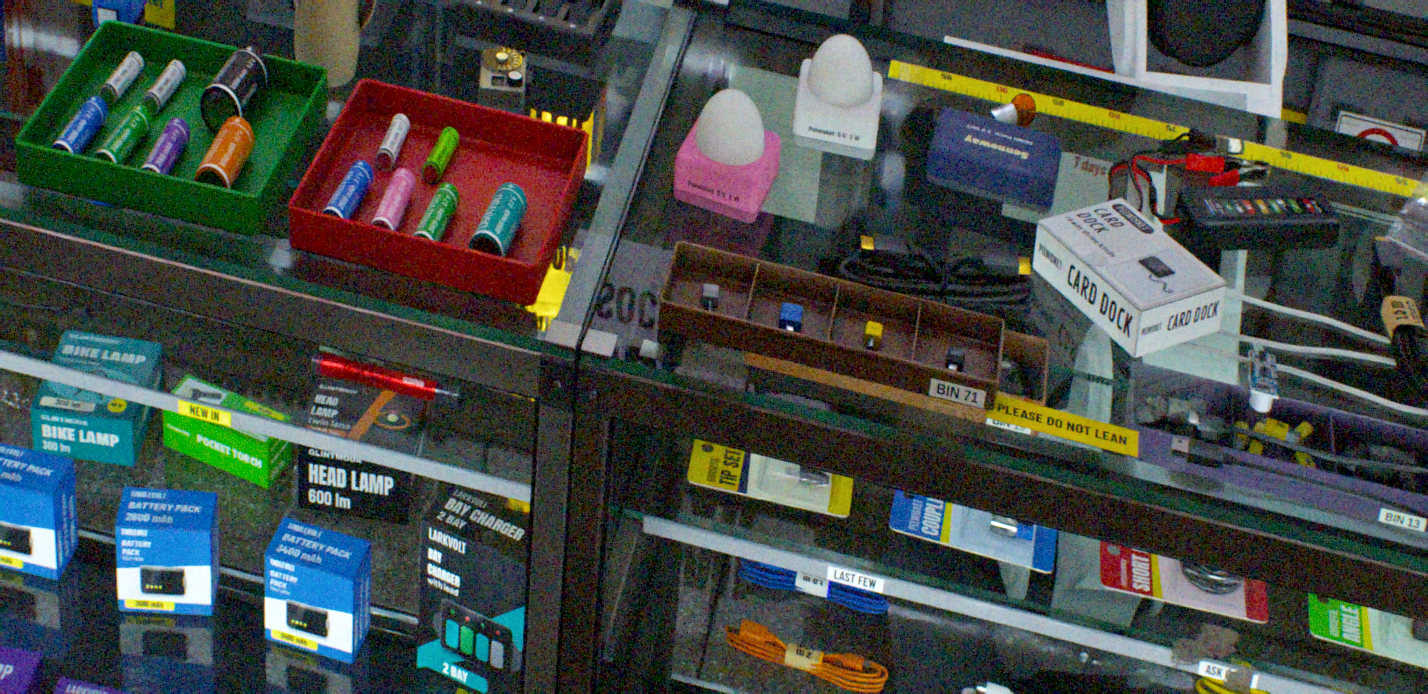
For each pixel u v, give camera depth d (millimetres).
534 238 1586
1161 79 2171
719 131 1627
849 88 1713
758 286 1576
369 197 1600
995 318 1550
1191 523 1460
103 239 1538
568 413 1520
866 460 1489
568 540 1566
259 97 1663
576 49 1764
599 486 1540
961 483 1482
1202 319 1574
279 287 1526
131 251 1537
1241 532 1455
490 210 1558
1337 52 2889
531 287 1521
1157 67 2970
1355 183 1797
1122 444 1492
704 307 1551
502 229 1545
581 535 1561
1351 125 2932
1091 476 1462
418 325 1514
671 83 1804
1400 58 2877
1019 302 1598
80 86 1657
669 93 1793
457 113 1669
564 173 1656
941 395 1504
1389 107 2913
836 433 1485
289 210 1534
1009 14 2979
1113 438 1496
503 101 1712
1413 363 1574
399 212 1565
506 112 1661
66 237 1541
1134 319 1543
